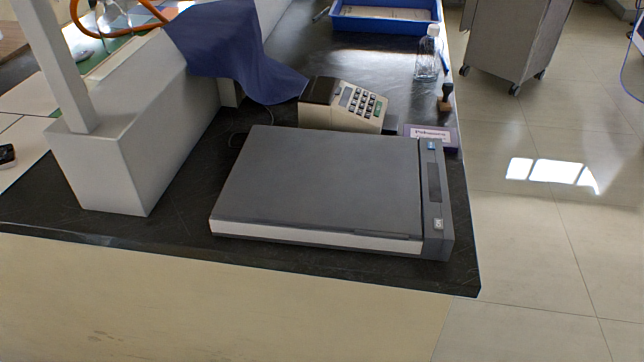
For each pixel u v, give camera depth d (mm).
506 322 1509
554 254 1744
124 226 687
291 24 1354
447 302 653
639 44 2999
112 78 733
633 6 3658
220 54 832
